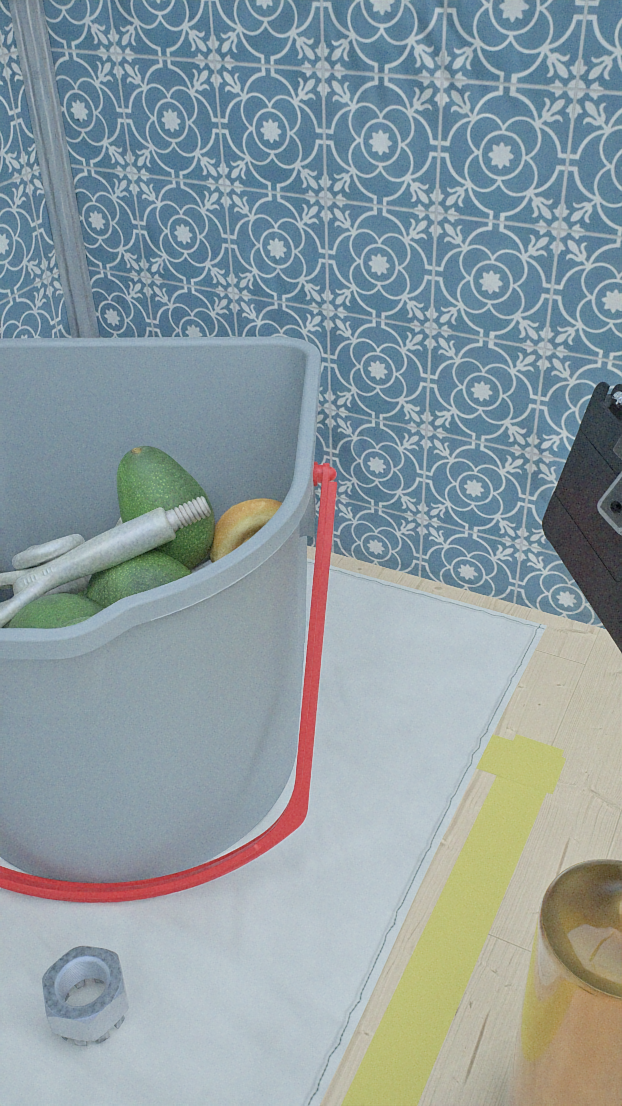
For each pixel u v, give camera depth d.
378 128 0.728
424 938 0.645
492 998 0.612
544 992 0.436
